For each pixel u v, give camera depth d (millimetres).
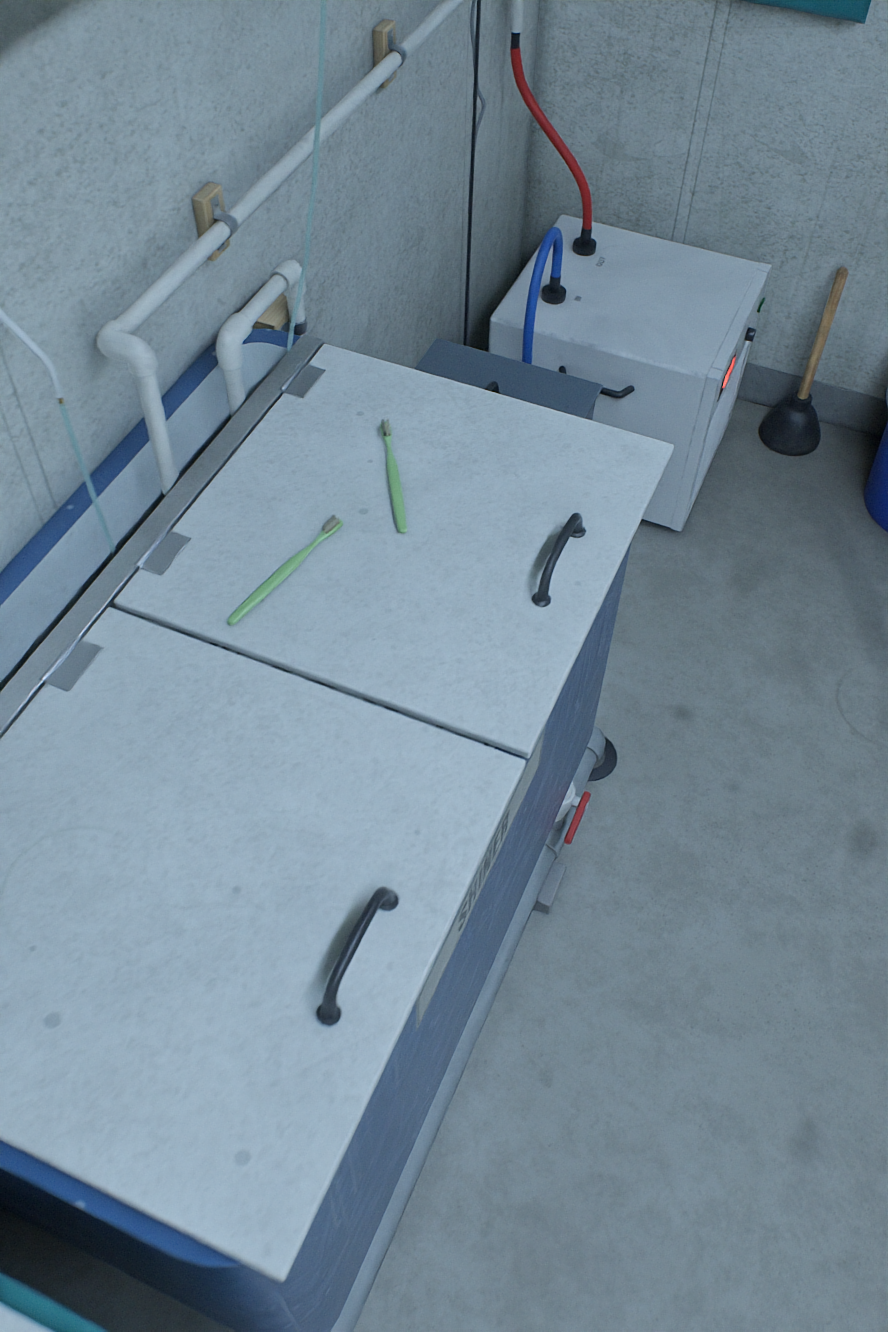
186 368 1457
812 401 2605
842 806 2004
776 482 2507
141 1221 846
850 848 1953
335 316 1818
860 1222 1593
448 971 1186
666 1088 1701
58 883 998
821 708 2134
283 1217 836
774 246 2377
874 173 2190
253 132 1422
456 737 1098
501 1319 1514
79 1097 886
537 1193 1610
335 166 1652
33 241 1120
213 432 1510
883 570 2351
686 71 2193
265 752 1084
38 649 1153
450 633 1177
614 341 2138
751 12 2073
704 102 2222
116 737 1092
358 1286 1460
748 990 1796
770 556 2370
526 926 1857
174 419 1409
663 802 2004
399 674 1143
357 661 1153
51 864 1009
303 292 1502
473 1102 1685
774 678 2175
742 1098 1694
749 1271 1553
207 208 1348
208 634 1172
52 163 1109
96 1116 878
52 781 1061
